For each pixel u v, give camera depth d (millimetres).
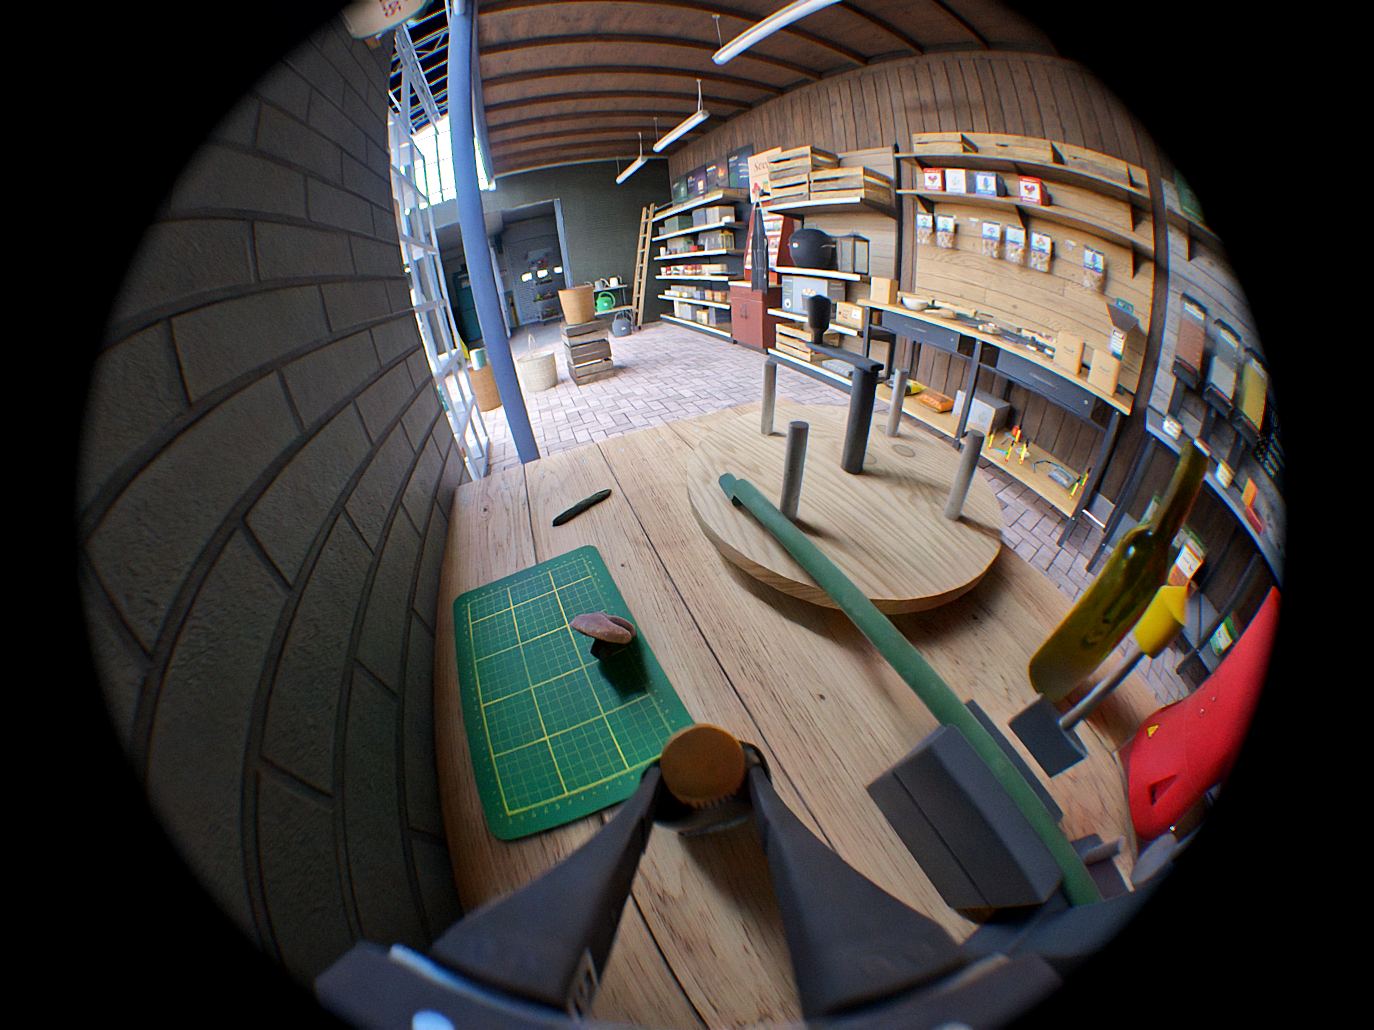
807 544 278
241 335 97
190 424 62
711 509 378
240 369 102
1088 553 1178
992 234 1292
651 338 5003
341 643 178
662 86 1982
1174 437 505
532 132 2586
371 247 296
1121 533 981
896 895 125
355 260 256
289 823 59
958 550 295
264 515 128
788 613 328
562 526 458
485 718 257
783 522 301
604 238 4964
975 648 261
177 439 53
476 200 1154
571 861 61
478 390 3131
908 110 1206
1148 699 127
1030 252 1161
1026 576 308
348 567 216
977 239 1467
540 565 400
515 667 298
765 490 396
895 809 160
